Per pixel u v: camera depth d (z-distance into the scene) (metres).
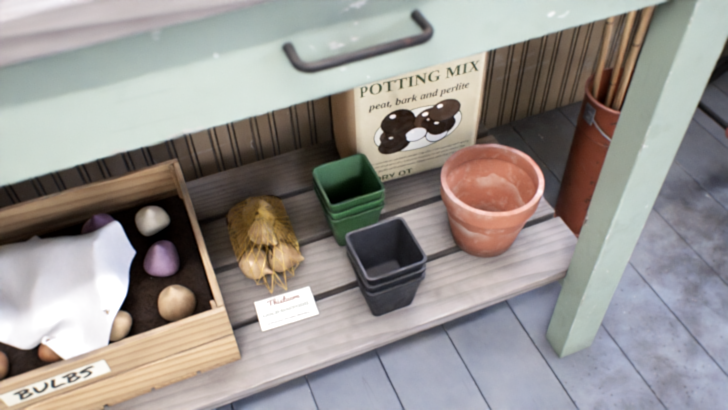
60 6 0.402
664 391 1.131
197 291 0.985
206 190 1.214
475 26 0.576
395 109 1.079
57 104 0.479
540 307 1.253
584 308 1.067
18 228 1.051
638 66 0.763
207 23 0.479
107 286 0.910
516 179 1.076
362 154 1.084
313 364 0.970
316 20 0.512
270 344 0.994
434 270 1.073
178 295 0.916
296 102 0.560
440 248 1.104
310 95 0.560
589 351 1.188
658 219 1.385
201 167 1.342
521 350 1.194
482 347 1.202
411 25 0.549
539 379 1.155
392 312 1.023
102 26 0.420
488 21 0.578
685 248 1.332
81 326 0.925
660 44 0.720
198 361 0.941
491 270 1.069
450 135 1.165
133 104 0.503
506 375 1.163
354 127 1.085
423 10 0.543
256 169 1.246
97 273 0.913
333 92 0.568
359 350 0.992
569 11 0.606
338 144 1.206
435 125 1.133
